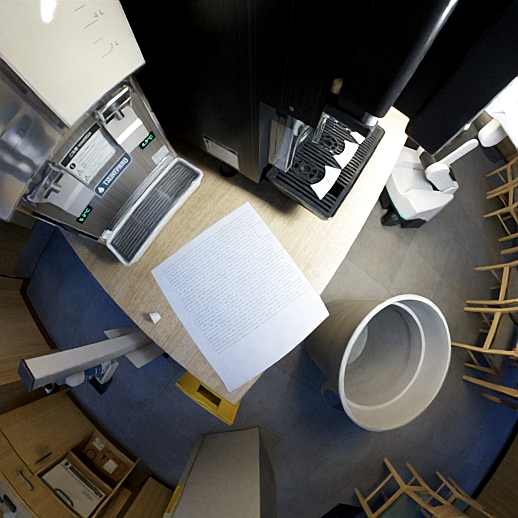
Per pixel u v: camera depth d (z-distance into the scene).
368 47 0.097
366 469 1.047
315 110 0.194
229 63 0.190
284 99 0.204
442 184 0.989
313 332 1.067
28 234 1.106
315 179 0.470
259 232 0.512
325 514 0.931
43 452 0.492
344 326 0.733
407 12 0.053
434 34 0.057
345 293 1.318
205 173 0.543
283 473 1.064
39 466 0.396
